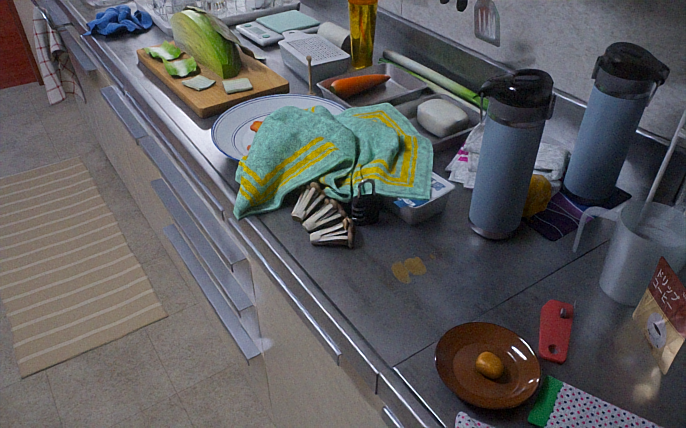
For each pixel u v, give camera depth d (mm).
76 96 2621
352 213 874
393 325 726
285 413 1285
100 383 1646
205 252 1300
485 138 775
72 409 1579
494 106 737
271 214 908
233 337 1314
